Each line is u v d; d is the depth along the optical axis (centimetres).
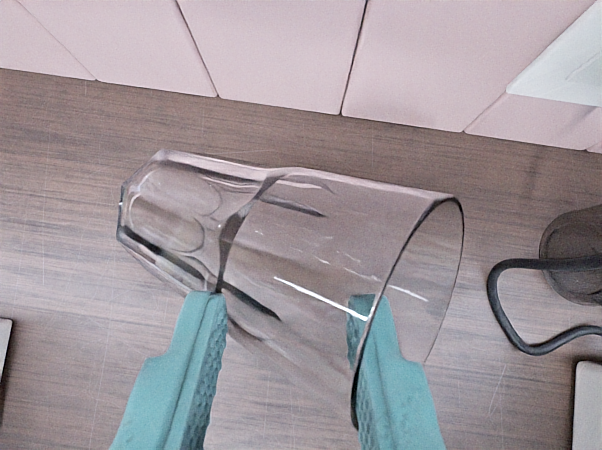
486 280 27.7
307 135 29.0
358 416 10.1
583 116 24.1
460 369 26.7
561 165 29.0
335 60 22.0
